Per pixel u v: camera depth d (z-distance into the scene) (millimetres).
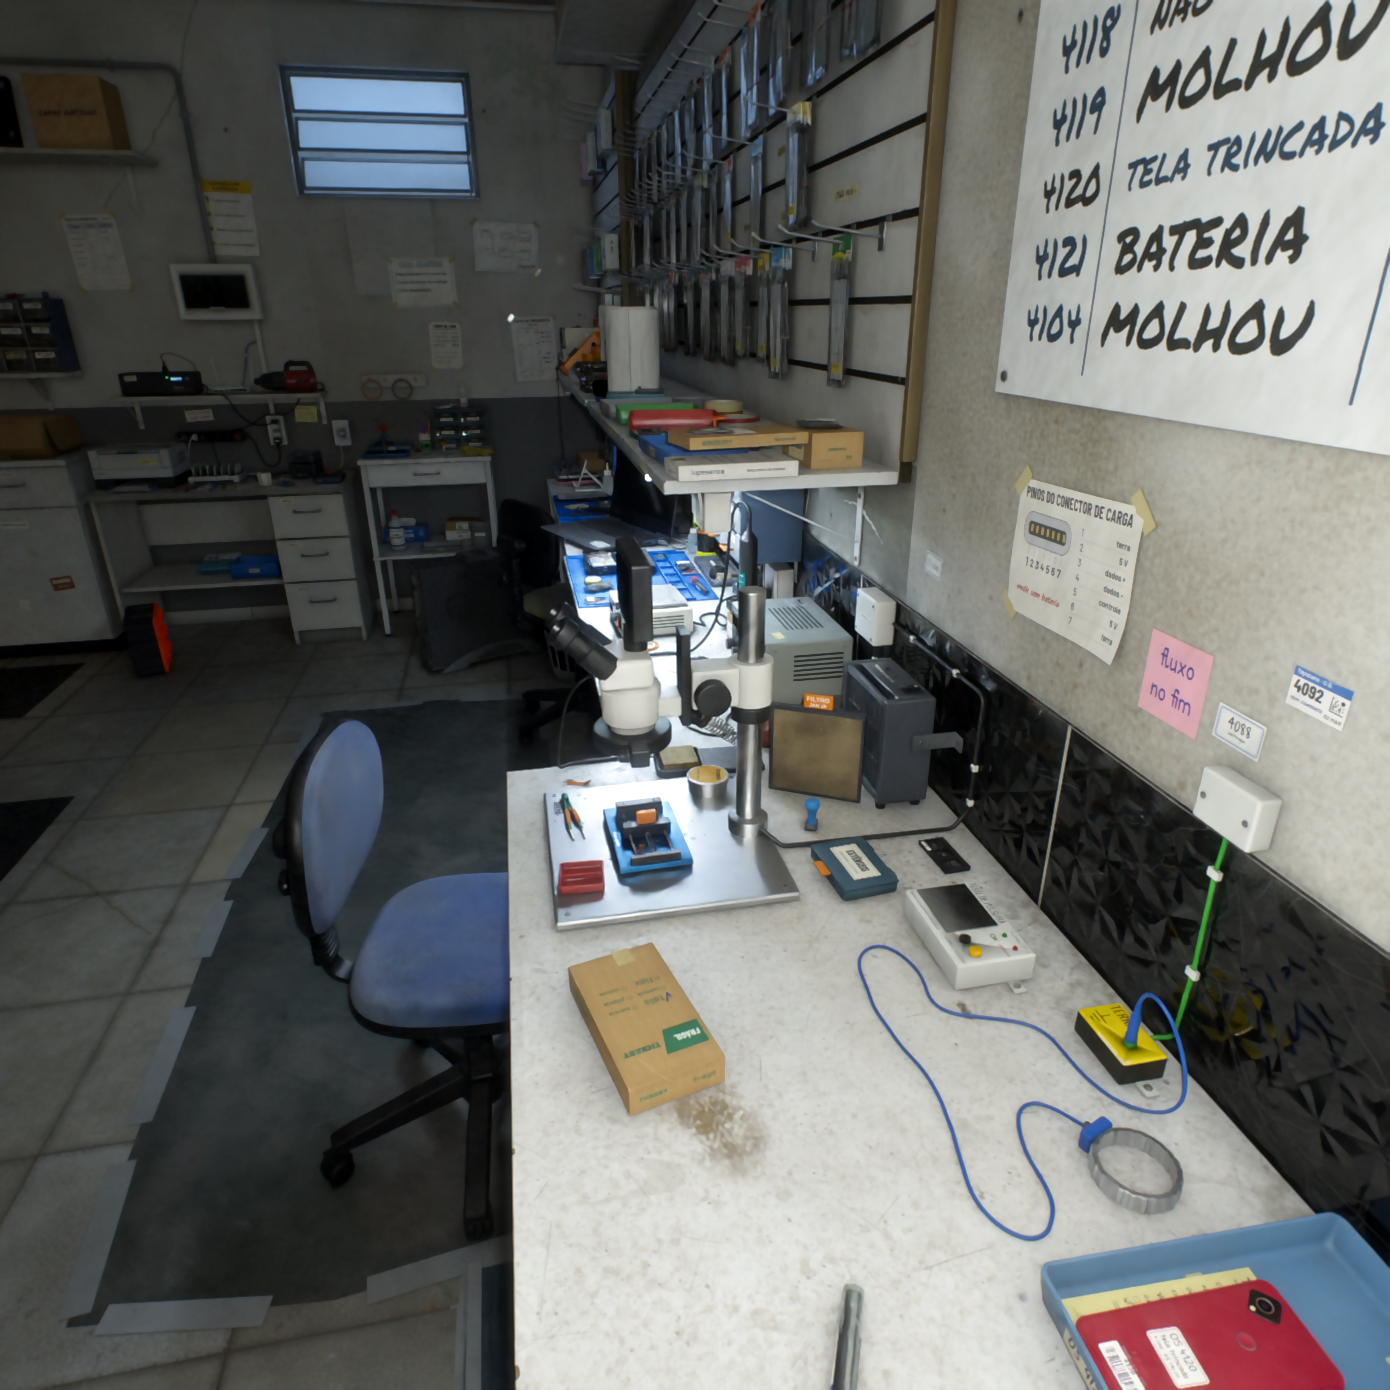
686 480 1205
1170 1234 660
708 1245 654
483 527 4380
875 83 1241
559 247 4308
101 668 4057
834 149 1408
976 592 1120
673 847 1097
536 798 1255
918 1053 821
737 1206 682
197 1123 1775
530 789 1279
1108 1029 811
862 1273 634
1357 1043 629
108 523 4032
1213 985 763
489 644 4061
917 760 1193
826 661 1478
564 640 964
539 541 2957
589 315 4450
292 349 4251
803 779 1252
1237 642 714
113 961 2221
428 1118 1782
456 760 3202
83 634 4140
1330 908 650
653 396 2054
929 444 1212
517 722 3495
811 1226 667
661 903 1011
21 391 4100
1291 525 655
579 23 2651
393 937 1592
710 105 2044
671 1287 626
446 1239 1550
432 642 3911
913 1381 570
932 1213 676
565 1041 837
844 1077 796
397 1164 1687
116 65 3709
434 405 4468
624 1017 823
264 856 2644
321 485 4081
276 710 3617
